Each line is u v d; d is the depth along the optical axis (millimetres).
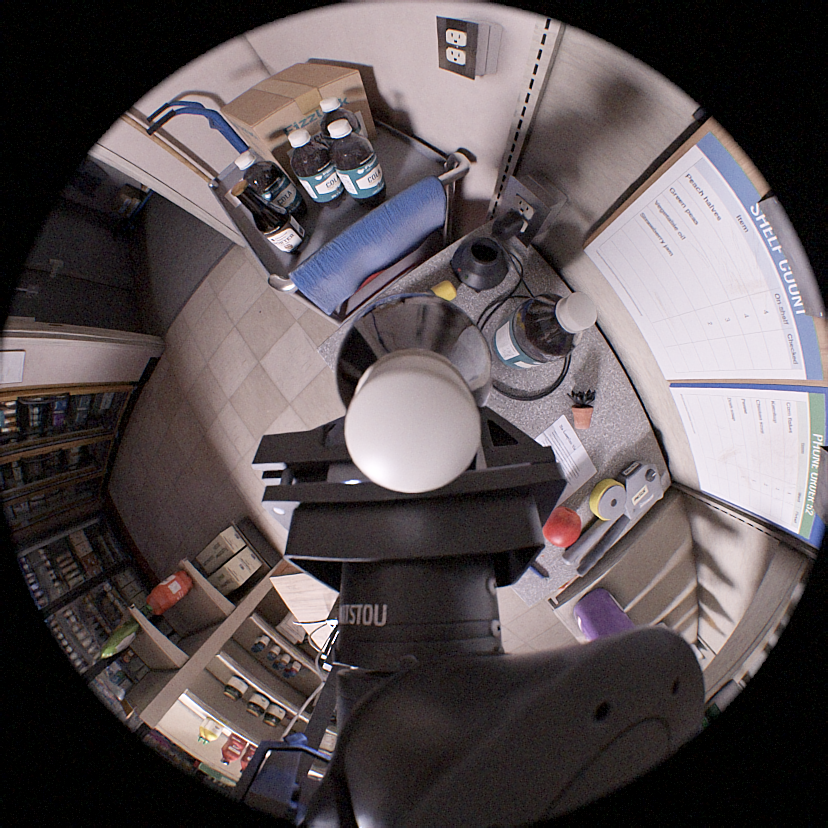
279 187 346
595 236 251
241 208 475
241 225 480
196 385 1423
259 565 1302
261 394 1393
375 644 60
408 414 63
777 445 106
